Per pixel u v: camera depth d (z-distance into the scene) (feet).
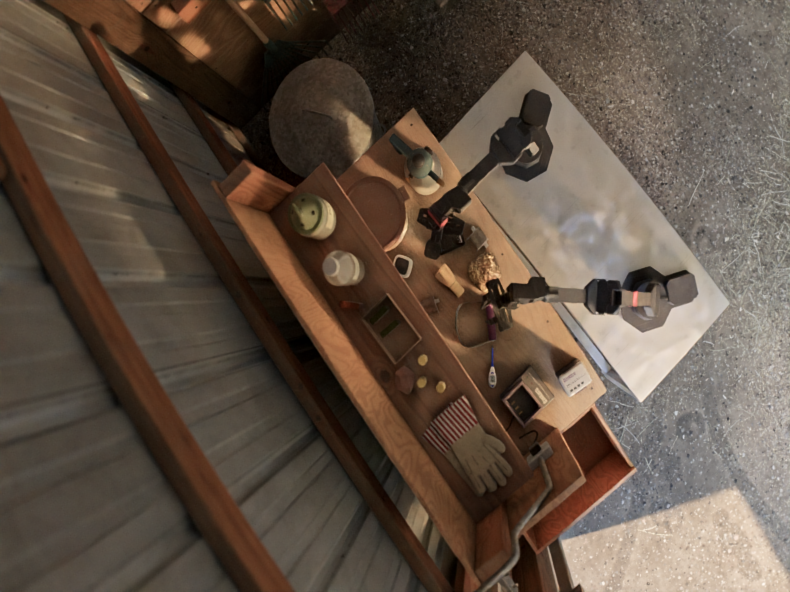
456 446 5.728
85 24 5.989
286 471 4.584
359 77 8.253
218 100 9.234
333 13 8.520
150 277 4.586
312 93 8.226
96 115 5.332
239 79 9.191
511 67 7.559
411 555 5.514
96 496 2.652
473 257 7.178
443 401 5.815
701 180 9.390
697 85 9.363
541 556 8.126
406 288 5.849
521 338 7.111
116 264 4.135
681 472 9.515
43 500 2.345
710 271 9.394
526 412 7.001
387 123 10.150
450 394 5.804
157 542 2.890
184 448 3.305
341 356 5.256
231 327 5.324
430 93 10.038
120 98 5.900
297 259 5.974
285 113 8.334
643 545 9.620
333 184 5.938
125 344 3.387
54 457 2.552
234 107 9.759
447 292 7.231
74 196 4.116
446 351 5.803
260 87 9.850
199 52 7.908
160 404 3.353
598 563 9.741
